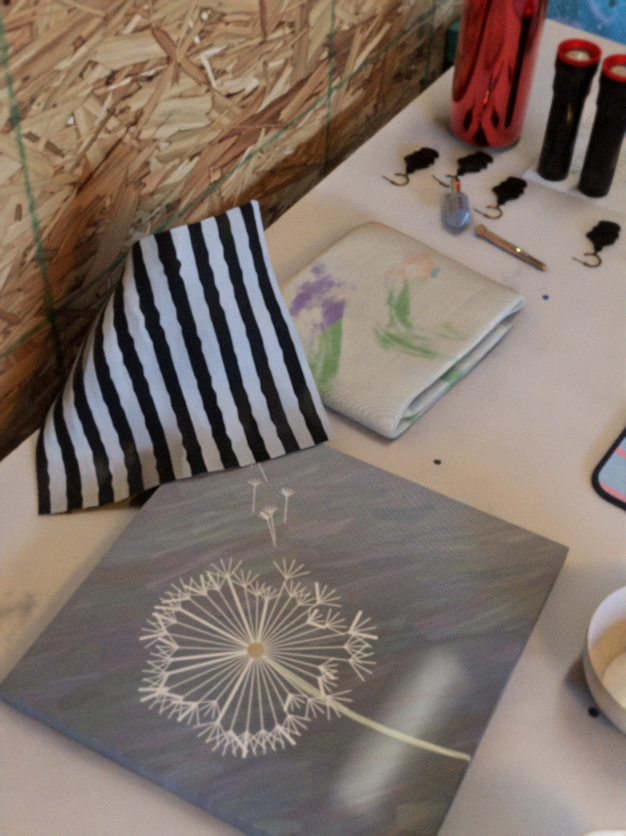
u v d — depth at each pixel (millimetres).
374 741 642
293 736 643
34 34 724
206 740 639
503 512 777
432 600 706
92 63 782
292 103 1036
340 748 639
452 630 692
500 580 718
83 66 776
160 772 626
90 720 645
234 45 917
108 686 660
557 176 1024
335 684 665
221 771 627
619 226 984
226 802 616
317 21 1010
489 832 628
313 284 890
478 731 648
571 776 651
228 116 956
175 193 939
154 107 863
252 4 914
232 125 967
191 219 977
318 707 655
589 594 734
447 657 679
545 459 809
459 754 638
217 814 623
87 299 899
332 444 812
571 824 632
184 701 655
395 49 1164
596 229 980
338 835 606
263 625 690
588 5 1389
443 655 680
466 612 701
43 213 808
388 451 810
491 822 632
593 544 761
